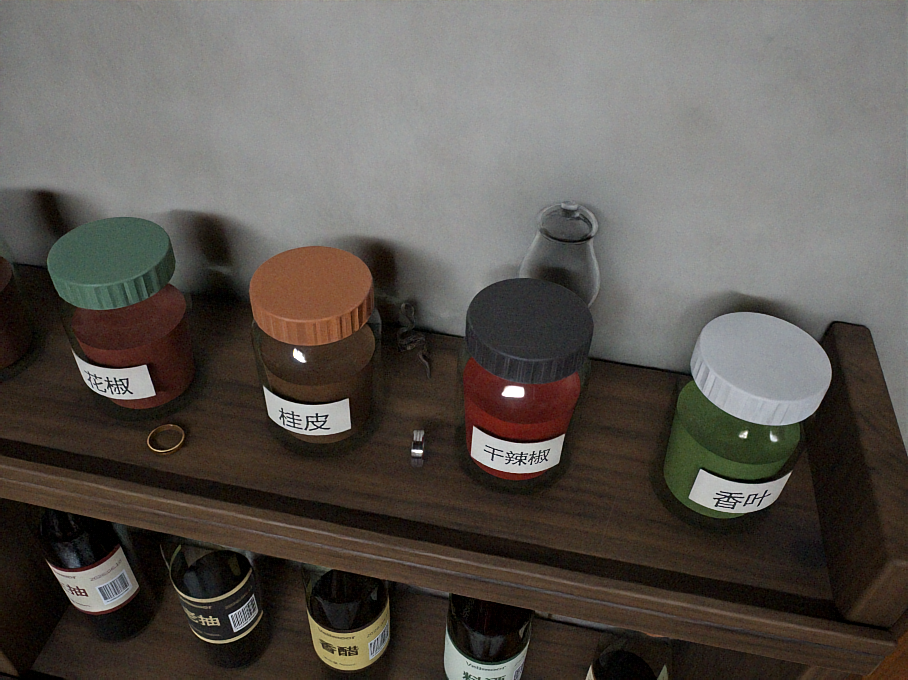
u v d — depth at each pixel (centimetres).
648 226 43.0
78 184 49.3
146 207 49.5
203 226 49.6
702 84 37.2
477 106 40.3
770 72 36.2
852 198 39.5
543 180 42.4
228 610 60.4
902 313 43.4
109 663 67.4
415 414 45.3
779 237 41.8
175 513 39.4
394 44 39.0
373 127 42.4
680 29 35.7
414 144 42.6
